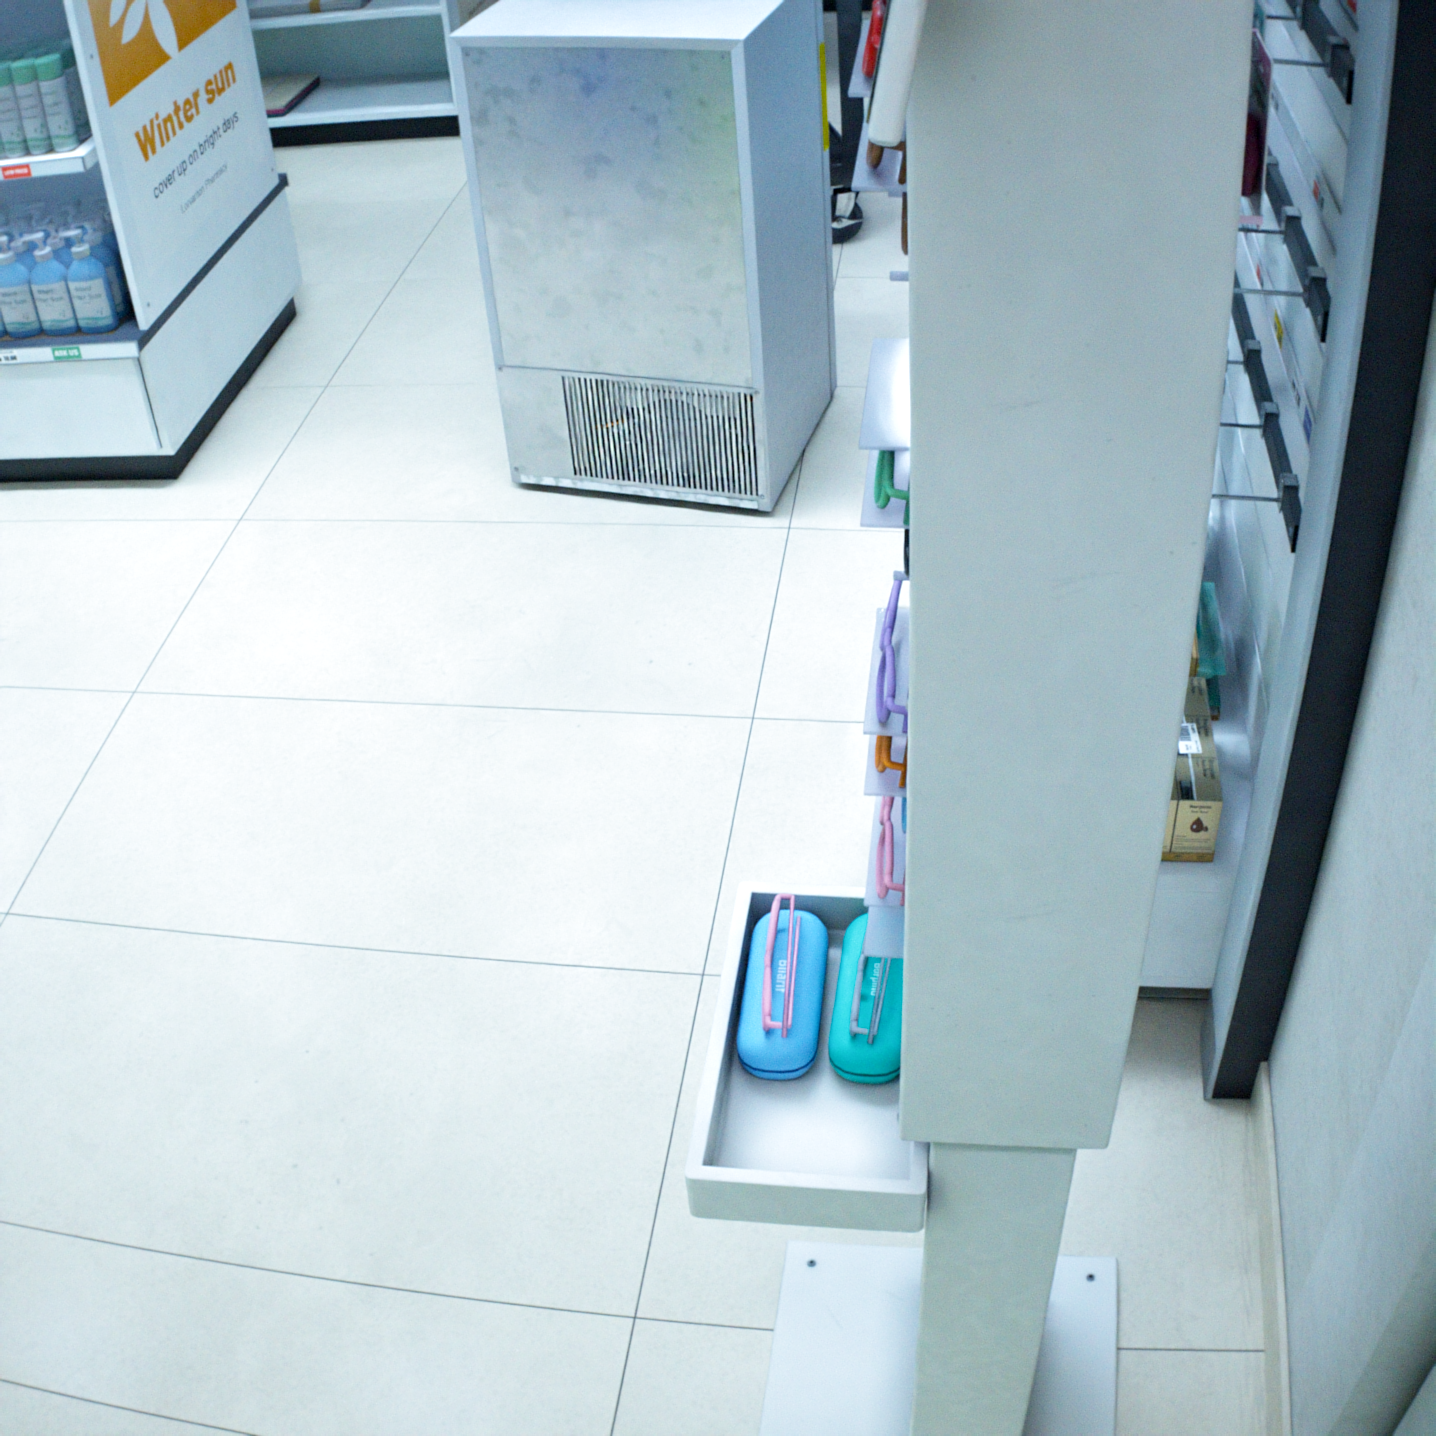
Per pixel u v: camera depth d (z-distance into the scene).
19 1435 1.632
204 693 2.629
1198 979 1.912
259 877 2.298
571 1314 1.744
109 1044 2.074
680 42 2.375
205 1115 1.979
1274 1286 1.624
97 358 2.938
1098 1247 1.758
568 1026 2.062
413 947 2.180
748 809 2.340
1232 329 2.128
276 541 2.955
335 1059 2.040
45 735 2.576
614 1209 1.848
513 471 2.995
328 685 2.621
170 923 2.238
